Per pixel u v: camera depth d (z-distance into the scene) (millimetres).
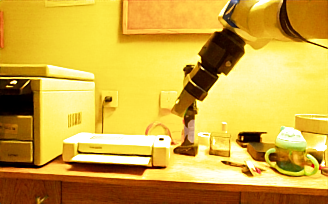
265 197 530
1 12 1040
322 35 209
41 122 595
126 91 1010
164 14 966
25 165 623
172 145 878
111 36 1008
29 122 595
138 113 1008
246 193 534
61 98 695
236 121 968
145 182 545
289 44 936
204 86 442
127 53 1003
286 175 577
